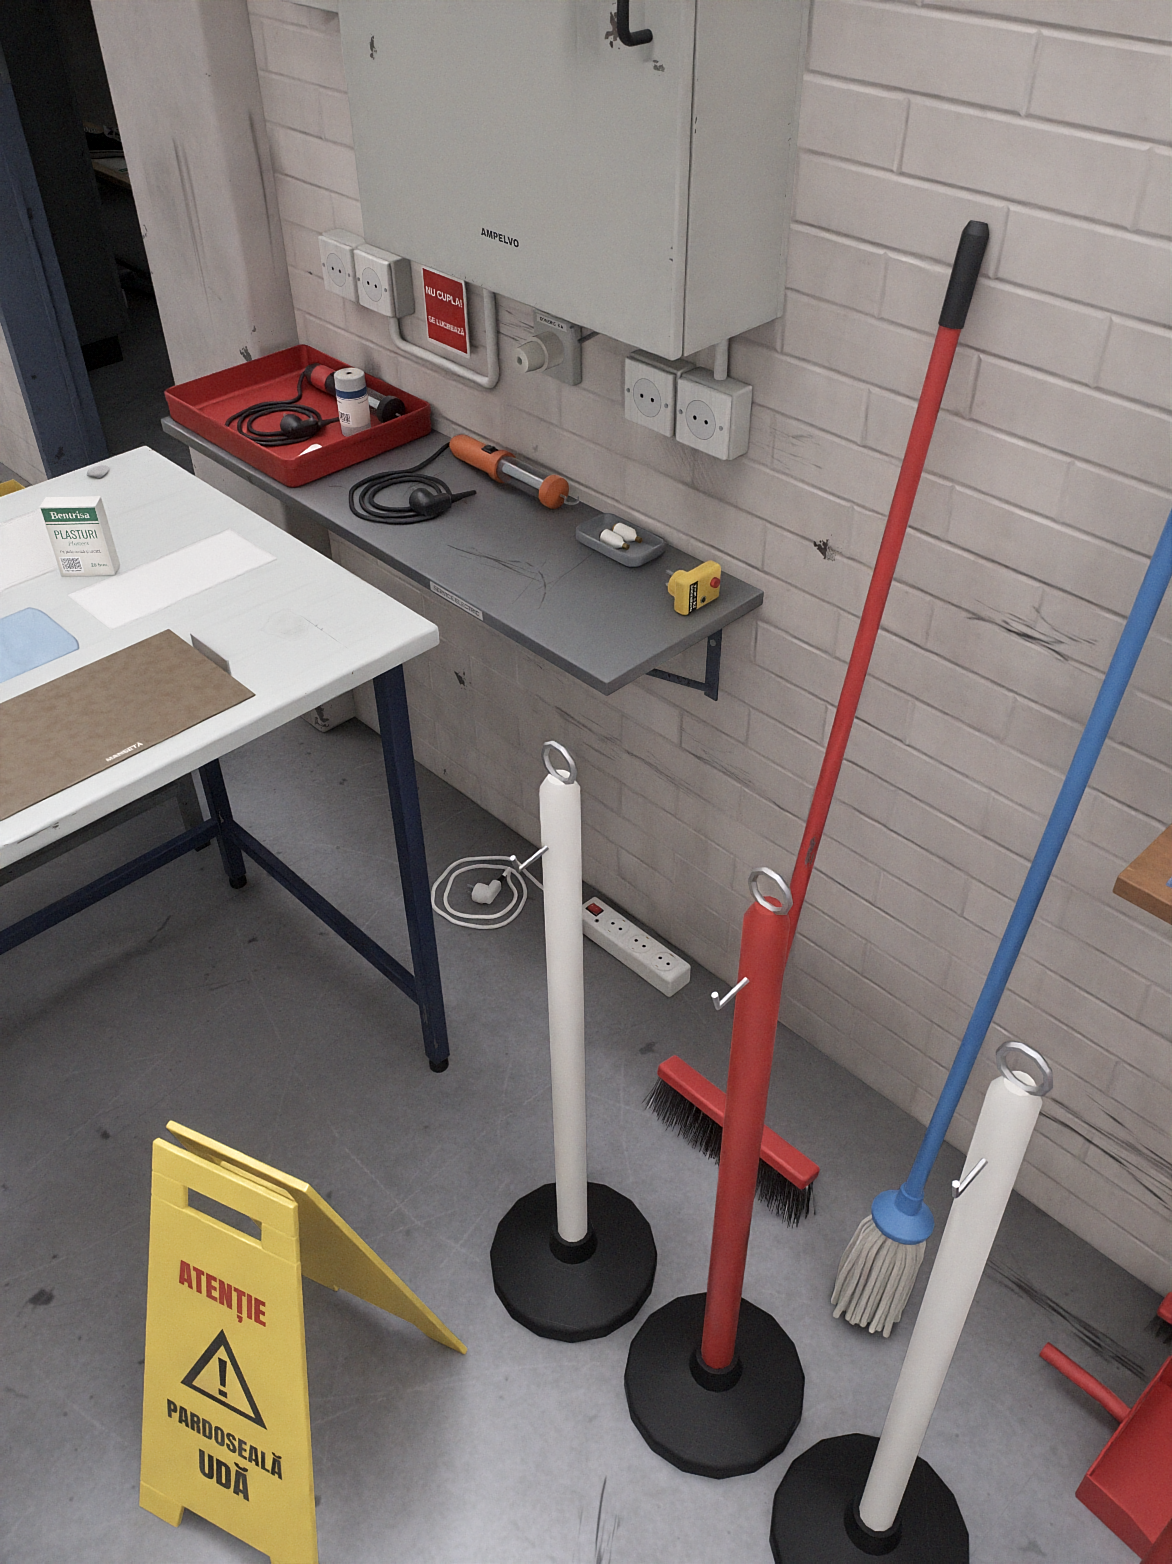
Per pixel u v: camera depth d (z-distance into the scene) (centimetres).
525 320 187.2
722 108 131.4
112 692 150.1
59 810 135.0
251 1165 134.0
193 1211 138.3
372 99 159.8
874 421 151.3
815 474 161.4
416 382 213.6
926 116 129.8
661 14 124.0
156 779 140.8
